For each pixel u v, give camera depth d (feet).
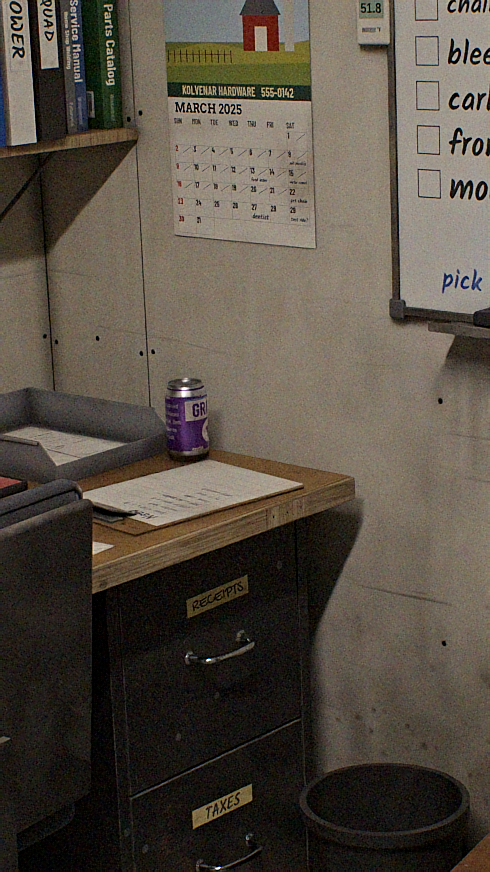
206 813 9.456
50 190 10.883
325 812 9.602
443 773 9.568
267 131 9.680
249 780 9.668
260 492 9.287
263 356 10.032
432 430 9.370
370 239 9.384
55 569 7.612
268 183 9.749
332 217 9.518
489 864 8.614
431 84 8.888
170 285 10.389
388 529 9.696
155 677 9.055
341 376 9.695
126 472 9.791
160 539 8.660
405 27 8.920
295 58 9.458
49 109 9.744
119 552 8.498
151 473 9.753
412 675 9.791
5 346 10.899
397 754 9.976
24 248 10.902
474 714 9.566
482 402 9.129
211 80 9.866
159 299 10.469
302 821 10.031
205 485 9.446
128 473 9.771
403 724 9.904
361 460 9.722
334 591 10.038
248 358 10.108
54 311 11.076
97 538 8.713
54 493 7.667
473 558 9.363
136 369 10.709
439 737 9.755
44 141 9.822
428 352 9.286
